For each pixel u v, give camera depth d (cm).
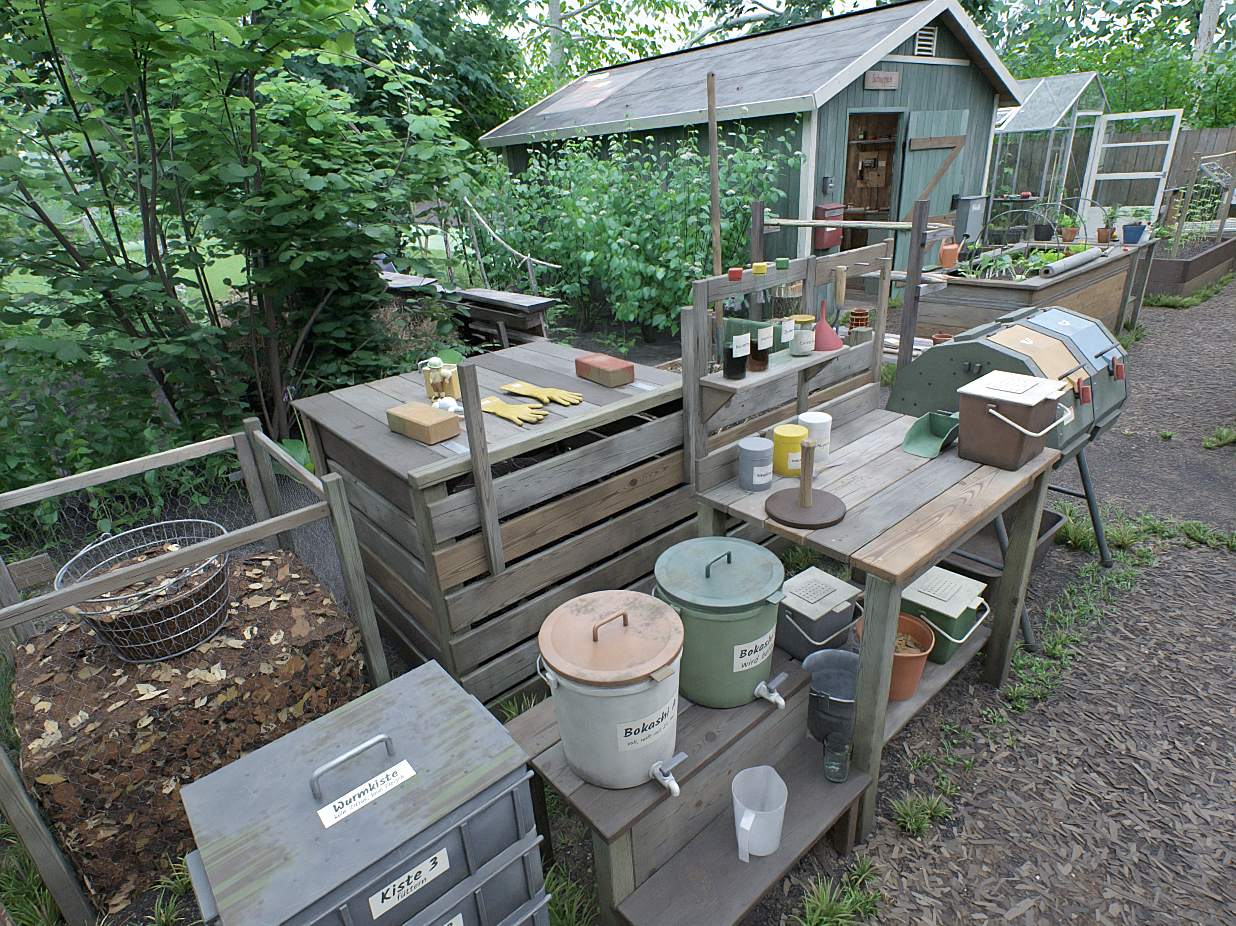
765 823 161.4
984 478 186.7
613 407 219.8
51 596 149.7
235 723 187.3
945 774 201.1
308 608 210.4
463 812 95.4
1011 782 197.5
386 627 265.6
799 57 689.1
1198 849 175.9
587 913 171.1
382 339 482.3
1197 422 425.5
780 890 173.3
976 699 227.6
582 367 257.5
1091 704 222.7
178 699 176.6
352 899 86.9
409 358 437.6
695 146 654.9
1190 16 1582.8
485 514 191.9
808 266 193.3
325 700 201.4
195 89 388.5
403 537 216.1
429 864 93.8
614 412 218.5
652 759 145.9
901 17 662.4
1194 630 251.2
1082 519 317.1
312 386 453.1
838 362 294.7
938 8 662.0
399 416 211.9
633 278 608.0
